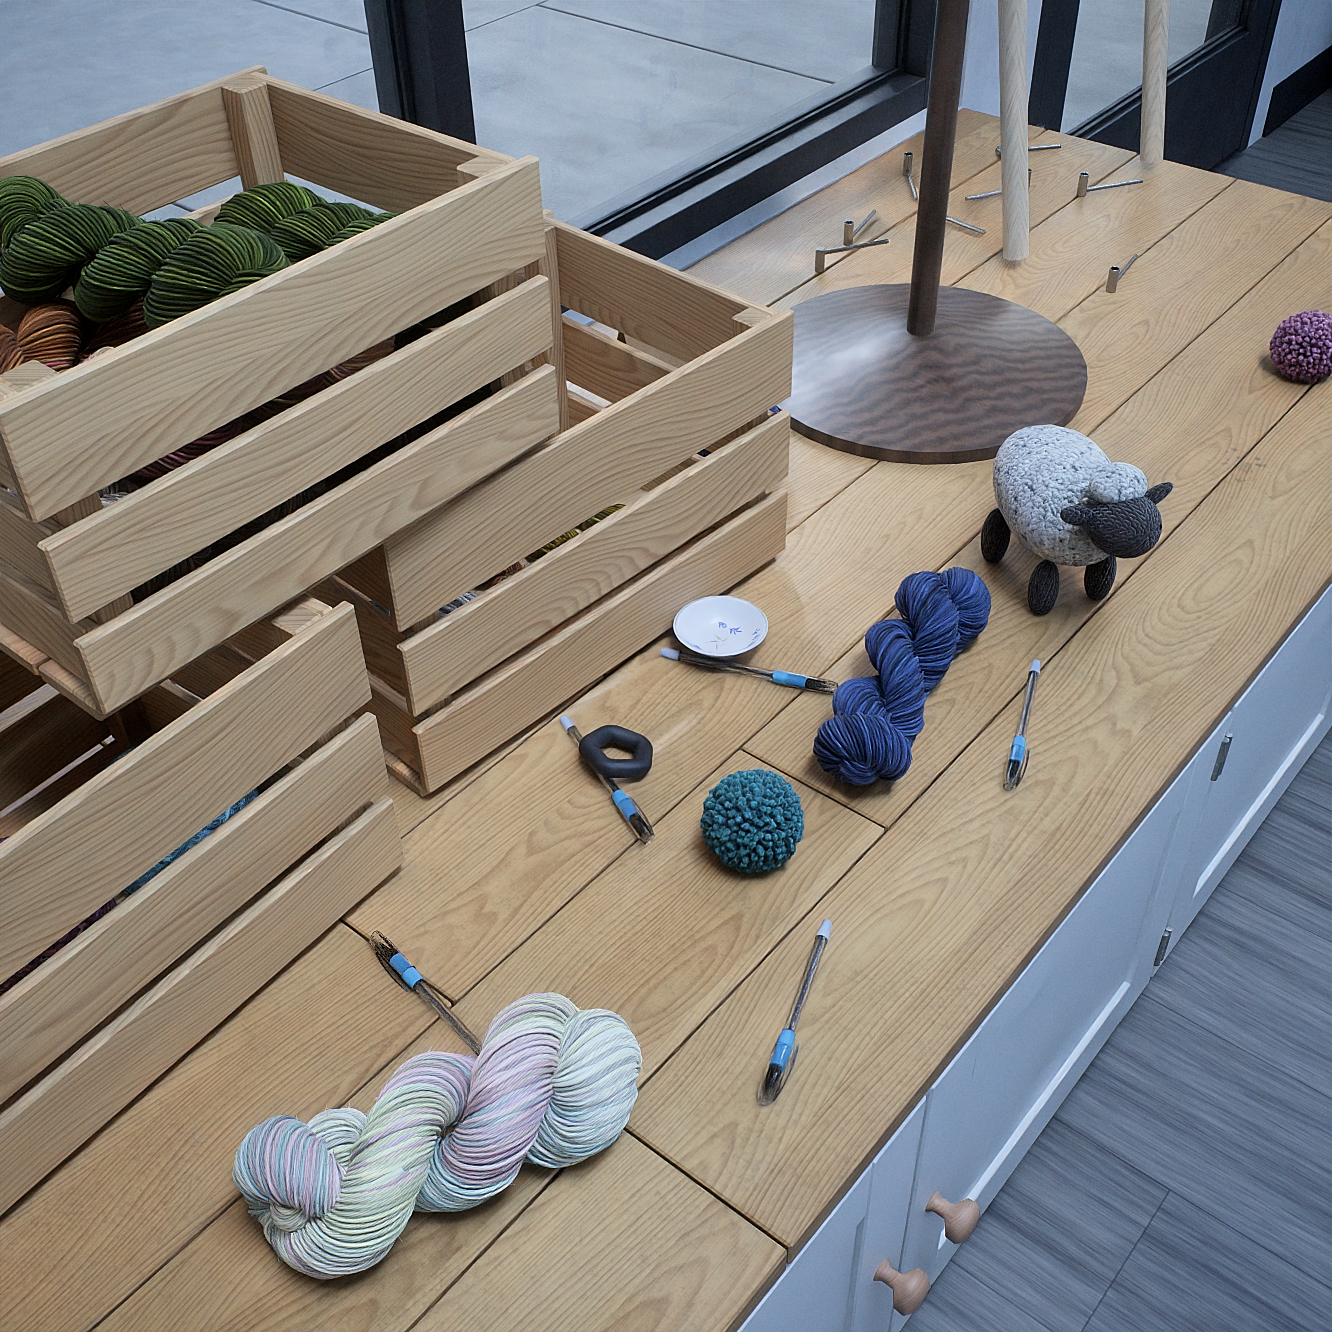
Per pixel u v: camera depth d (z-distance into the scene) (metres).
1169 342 1.588
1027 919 1.011
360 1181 0.798
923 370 1.478
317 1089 0.923
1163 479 1.397
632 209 1.739
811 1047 0.938
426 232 0.844
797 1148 0.886
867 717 1.066
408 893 1.039
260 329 0.781
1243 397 1.503
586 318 1.652
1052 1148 1.381
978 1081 1.063
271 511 0.878
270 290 0.776
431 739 1.066
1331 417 1.472
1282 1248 1.305
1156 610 1.254
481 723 1.100
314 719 0.906
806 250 1.766
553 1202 0.863
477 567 1.019
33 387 0.700
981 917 1.013
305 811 0.933
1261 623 1.238
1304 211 1.818
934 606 1.166
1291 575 1.286
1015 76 1.591
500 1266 0.835
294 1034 0.953
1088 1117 1.404
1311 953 1.542
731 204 1.821
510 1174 0.835
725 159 1.841
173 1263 0.840
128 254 0.824
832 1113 0.903
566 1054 0.851
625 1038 0.865
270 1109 0.913
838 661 1.213
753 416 1.180
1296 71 3.109
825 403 1.472
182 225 0.835
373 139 0.952
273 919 0.949
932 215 1.425
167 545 0.792
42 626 0.824
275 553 0.855
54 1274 0.836
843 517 1.362
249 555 0.840
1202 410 1.486
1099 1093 1.423
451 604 1.217
